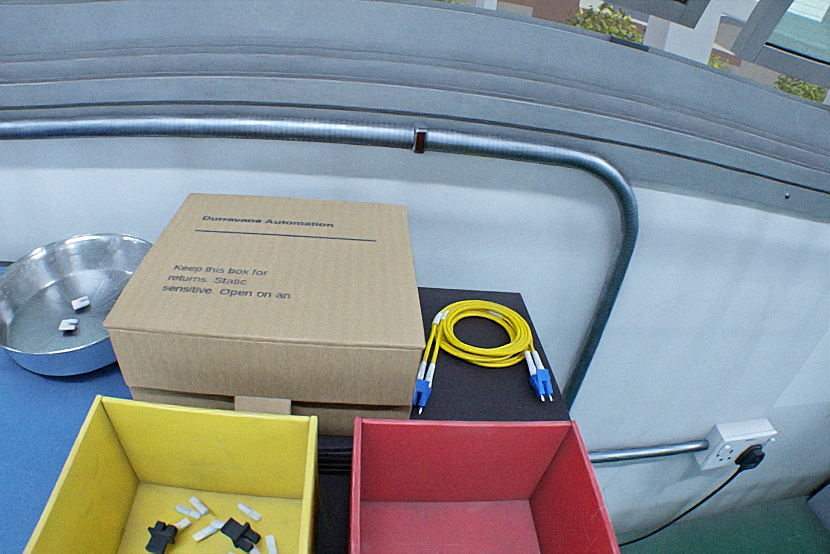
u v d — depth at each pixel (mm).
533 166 436
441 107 395
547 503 232
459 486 243
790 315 579
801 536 907
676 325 566
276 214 340
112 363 305
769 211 475
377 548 225
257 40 386
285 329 241
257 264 286
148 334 230
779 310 570
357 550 157
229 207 342
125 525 209
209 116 375
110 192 421
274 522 230
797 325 593
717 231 487
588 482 193
